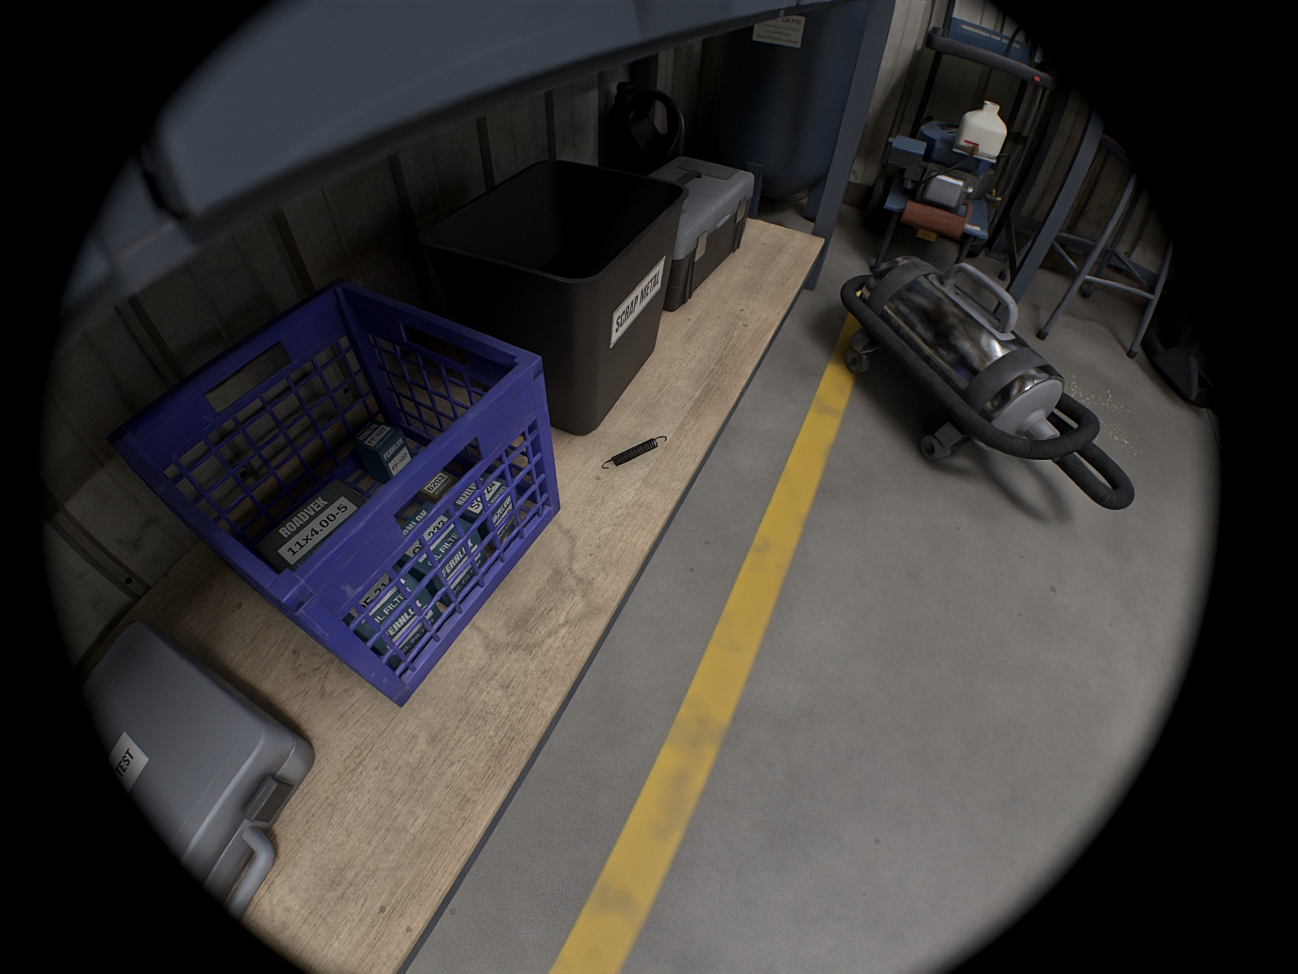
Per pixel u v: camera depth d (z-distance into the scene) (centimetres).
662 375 95.7
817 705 74.0
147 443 49.4
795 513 96.1
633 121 120.3
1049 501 99.4
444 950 53.4
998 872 58.4
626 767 68.2
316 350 64.8
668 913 57.3
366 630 54.1
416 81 12.8
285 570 37.3
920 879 58.9
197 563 67.6
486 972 52.2
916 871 59.6
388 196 80.5
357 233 78.2
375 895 45.1
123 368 54.2
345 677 59.1
